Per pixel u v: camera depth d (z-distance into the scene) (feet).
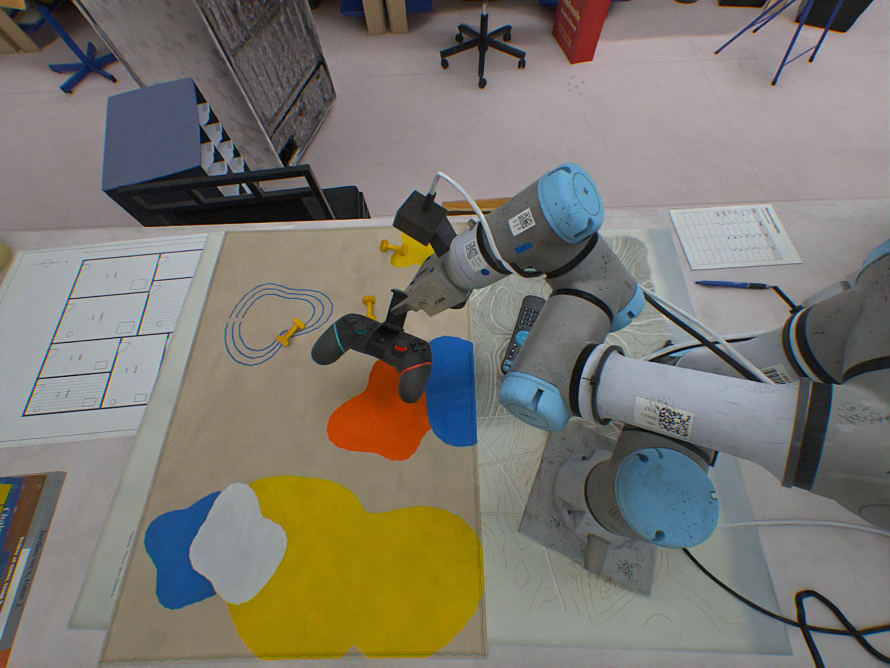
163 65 5.424
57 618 1.673
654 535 1.108
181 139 4.281
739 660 1.526
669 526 1.112
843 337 0.764
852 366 0.692
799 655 1.526
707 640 1.556
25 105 8.396
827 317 0.803
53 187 7.270
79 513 1.853
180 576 1.720
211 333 2.243
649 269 2.321
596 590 1.642
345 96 8.110
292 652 1.589
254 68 5.632
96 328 2.291
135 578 1.724
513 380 0.999
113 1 4.750
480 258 1.153
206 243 2.534
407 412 2.000
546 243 1.017
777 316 2.158
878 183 6.554
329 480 1.871
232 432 1.989
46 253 2.553
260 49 5.658
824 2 8.159
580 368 0.916
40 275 2.476
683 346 1.152
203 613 1.658
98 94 8.467
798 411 0.643
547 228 0.977
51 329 2.300
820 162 6.809
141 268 2.470
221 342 2.215
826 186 6.569
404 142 7.436
